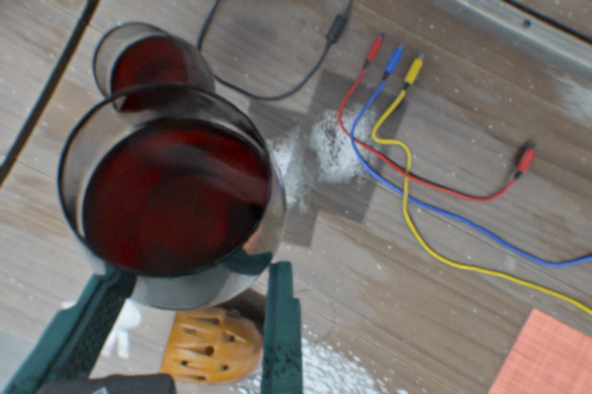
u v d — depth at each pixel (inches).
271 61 21.01
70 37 20.85
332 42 20.14
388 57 21.15
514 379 21.65
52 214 20.96
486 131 21.37
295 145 21.15
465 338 21.62
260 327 21.36
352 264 21.39
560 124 21.44
